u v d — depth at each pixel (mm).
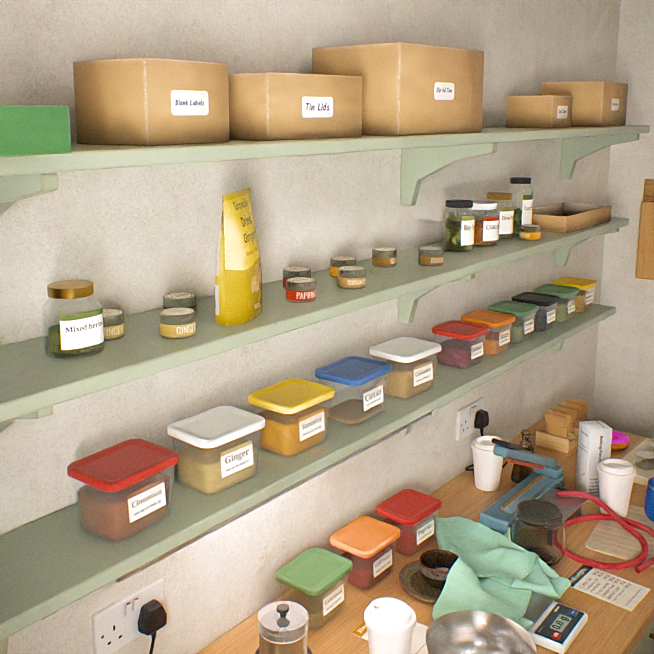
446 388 1803
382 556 1752
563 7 2460
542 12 2354
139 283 1331
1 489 1181
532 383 2619
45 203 1180
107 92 1068
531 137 1798
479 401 2321
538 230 2061
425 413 1703
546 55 2409
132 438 1359
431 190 1999
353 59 1474
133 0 1256
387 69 1430
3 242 1137
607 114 2217
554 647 1528
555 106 2015
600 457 2104
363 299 1444
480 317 2071
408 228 1940
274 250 1578
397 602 1478
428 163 1829
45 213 1182
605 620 1632
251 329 1231
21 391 960
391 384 1741
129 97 1045
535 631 1562
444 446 2210
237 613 1623
